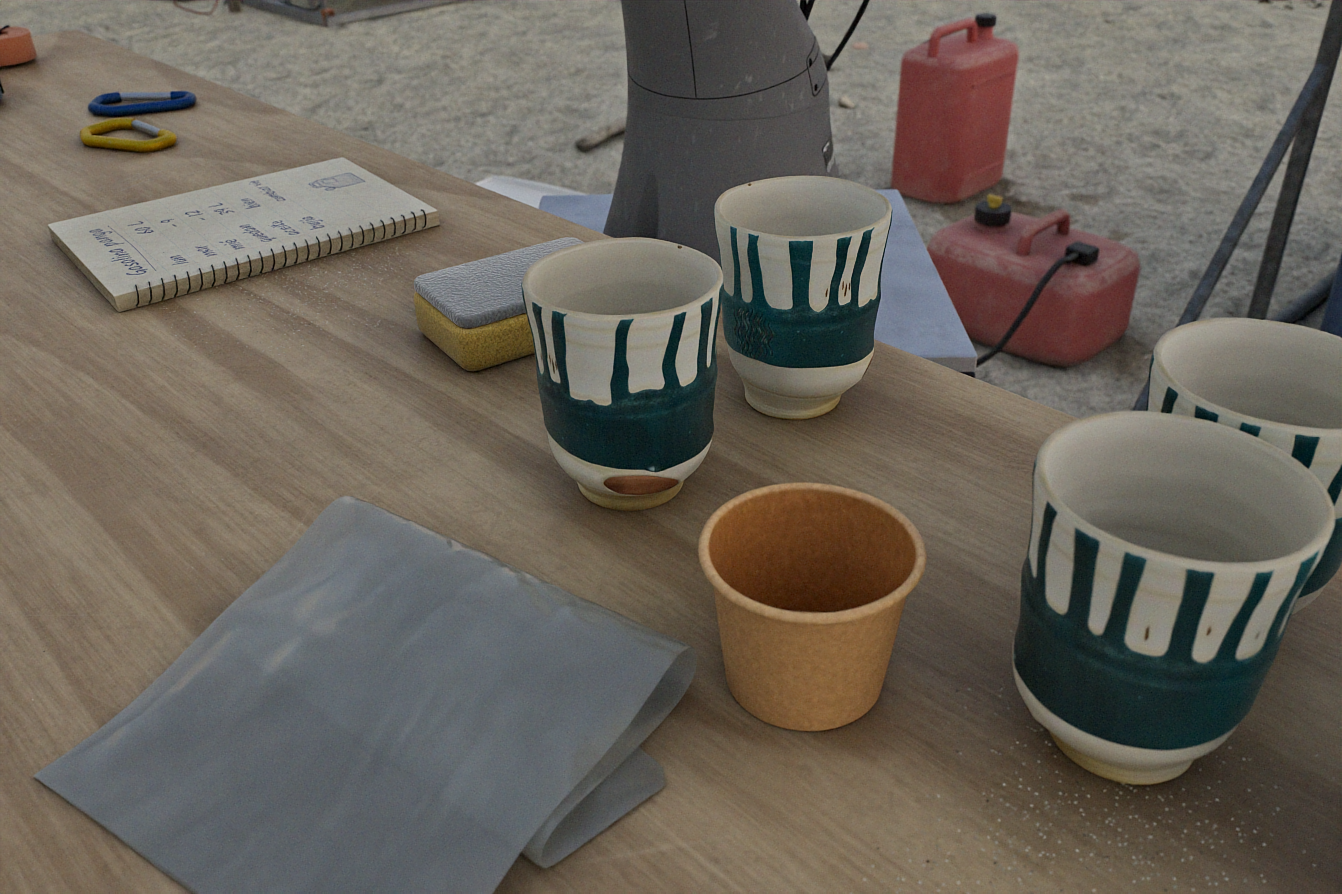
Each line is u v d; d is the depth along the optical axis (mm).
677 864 343
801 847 348
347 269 722
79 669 419
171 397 588
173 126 988
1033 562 349
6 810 365
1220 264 1902
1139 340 2273
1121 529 383
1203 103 3628
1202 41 4303
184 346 636
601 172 3171
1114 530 383
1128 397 2086
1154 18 4636
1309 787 364
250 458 538
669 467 472
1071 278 2094
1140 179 3051
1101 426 363
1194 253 2631
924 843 348
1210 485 363
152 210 785
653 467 469
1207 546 371
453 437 550
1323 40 1898
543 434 551
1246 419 361
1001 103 2884
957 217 2844
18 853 351
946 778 369
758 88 905
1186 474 367
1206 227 2762
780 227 566
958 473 517
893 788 366
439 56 4306
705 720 392
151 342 641
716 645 424
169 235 746
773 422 557
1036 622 348
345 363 616
